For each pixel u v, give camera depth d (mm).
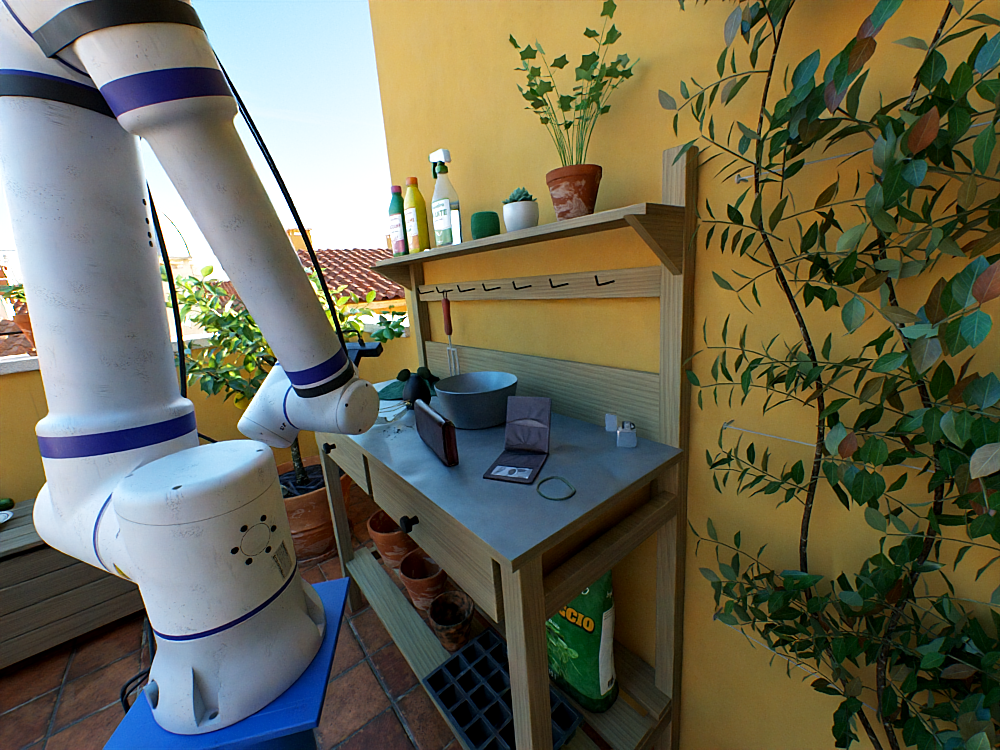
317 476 1885
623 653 1055
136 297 507
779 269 598
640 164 790
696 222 730
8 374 1592
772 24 536
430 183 1390
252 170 518
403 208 1352
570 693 947
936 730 551
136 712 472
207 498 422
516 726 636
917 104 498
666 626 904
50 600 1379
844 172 562
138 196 514
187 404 571
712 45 656
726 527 799
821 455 613
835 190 529
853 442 528
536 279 1031
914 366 446
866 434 600
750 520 759
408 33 1317
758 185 606
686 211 698
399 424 1055
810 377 553
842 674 644
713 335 745
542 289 1021
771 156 505
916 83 461
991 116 457
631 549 724
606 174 853
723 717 890
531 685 588
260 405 718
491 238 924
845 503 588
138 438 502
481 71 1086
